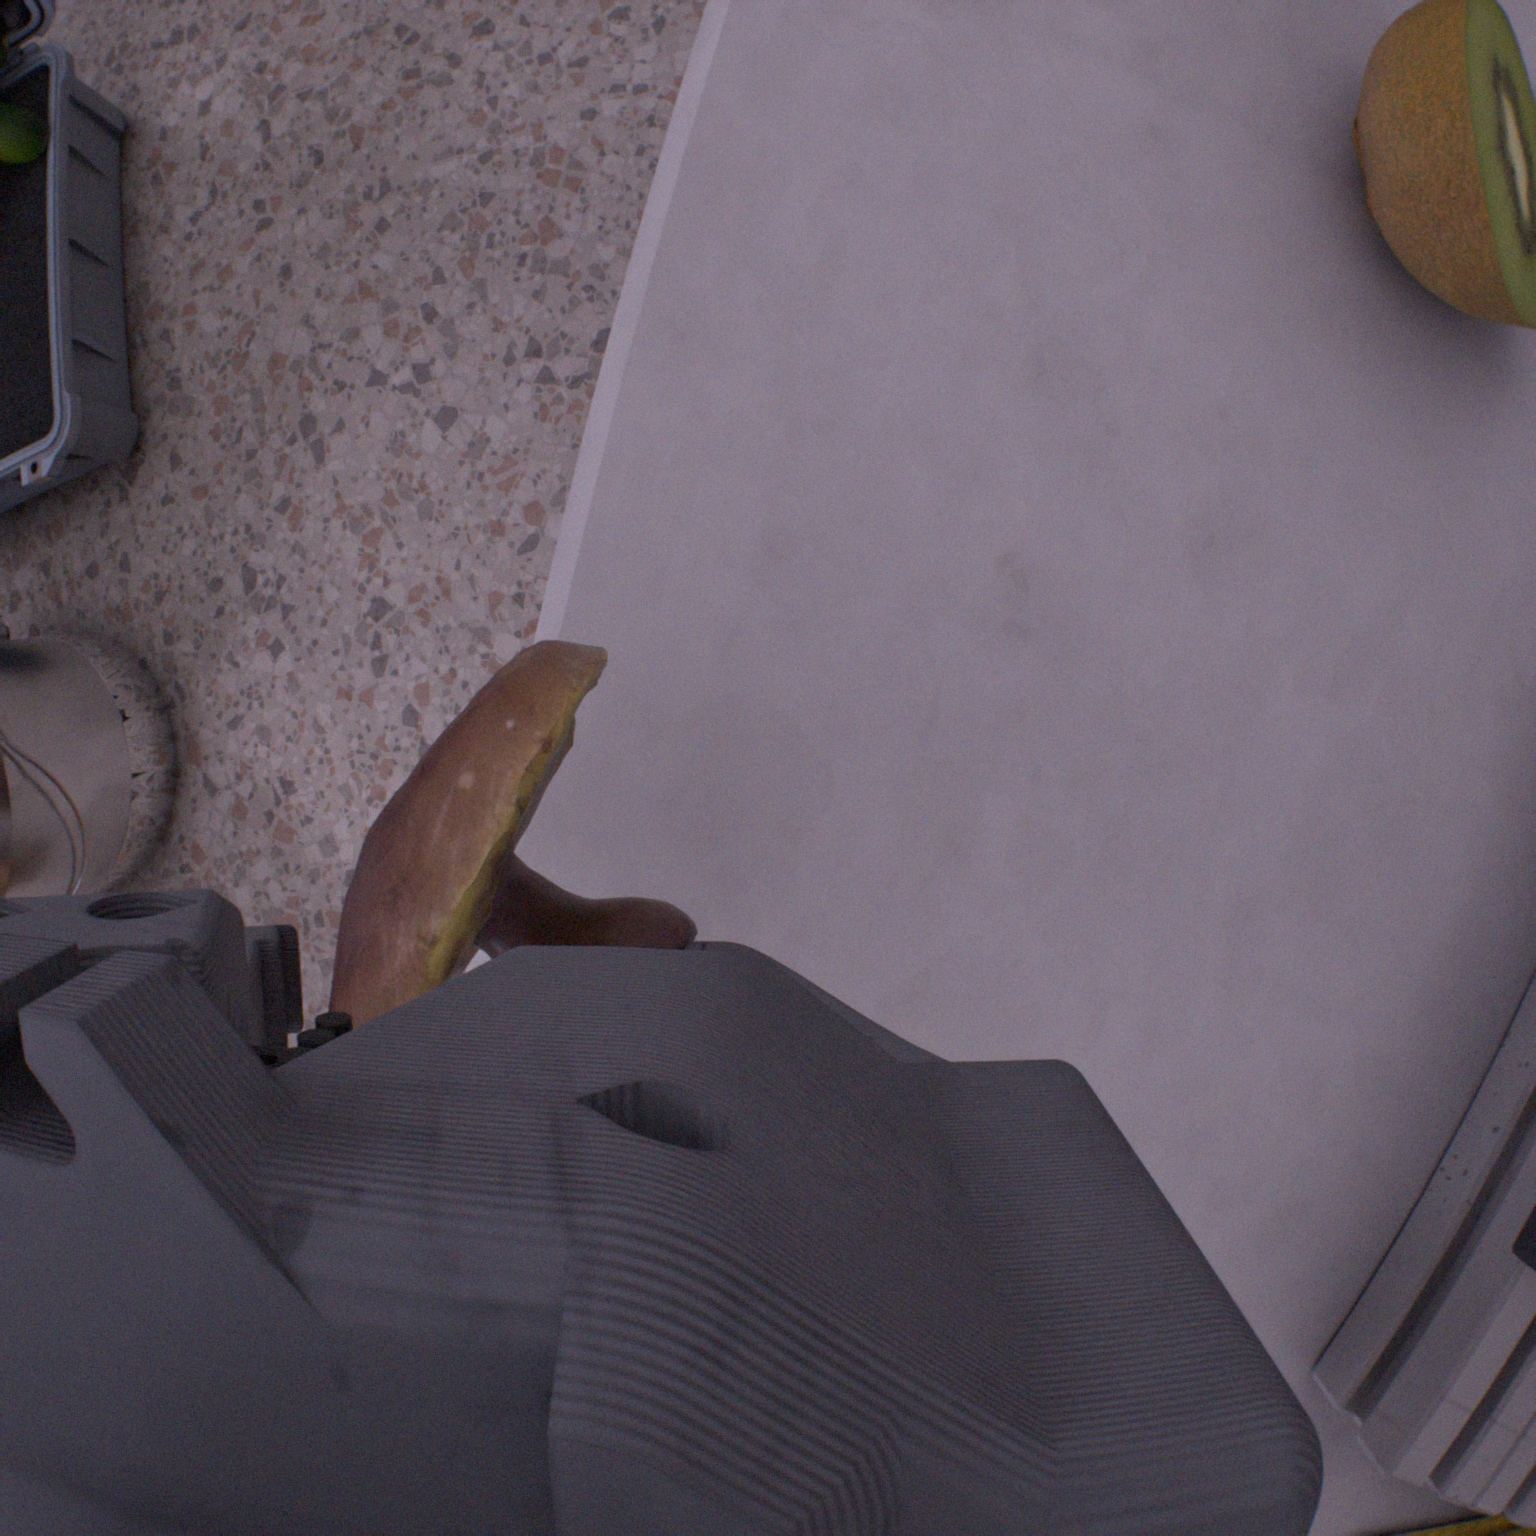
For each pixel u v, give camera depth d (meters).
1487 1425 0.160
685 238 0.171
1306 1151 0.192
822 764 0.182
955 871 0.184
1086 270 0.171
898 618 0.179
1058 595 0.179
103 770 0.842
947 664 0.180
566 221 0.924
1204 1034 0.189
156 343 0.931
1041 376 0.174
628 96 0.908
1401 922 0.186
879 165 0.169
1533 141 0.140
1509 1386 0.160
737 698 0.181
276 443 0.947
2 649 0.769
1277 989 0.188
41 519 0.952
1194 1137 0.191
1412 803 0.183
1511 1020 0.190
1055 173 0.169
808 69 0.167
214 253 0.921
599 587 0.178
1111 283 0.172
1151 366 0.173
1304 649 0.180
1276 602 0.179
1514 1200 0.165
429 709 0.981
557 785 0.182
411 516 0.958
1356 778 0.183
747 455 0.176
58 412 0.782
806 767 0.182
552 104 0.908
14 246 0.768
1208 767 0.182
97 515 0.953
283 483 0.952
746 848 0.184
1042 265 0.171
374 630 0.971
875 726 0.181
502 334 0.937
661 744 0.182
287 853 0.997
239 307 0.929
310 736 0.983
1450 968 0.188
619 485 0.176
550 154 0.915
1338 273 0.170
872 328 0.173
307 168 0.912
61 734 0.781
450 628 0.971
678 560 0.178
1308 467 0.175
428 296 0.932
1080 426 0.175
